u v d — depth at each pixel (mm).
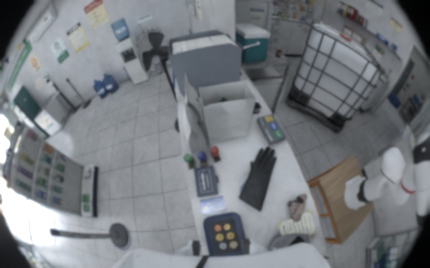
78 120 2160
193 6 1053
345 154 1360
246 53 876
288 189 449
